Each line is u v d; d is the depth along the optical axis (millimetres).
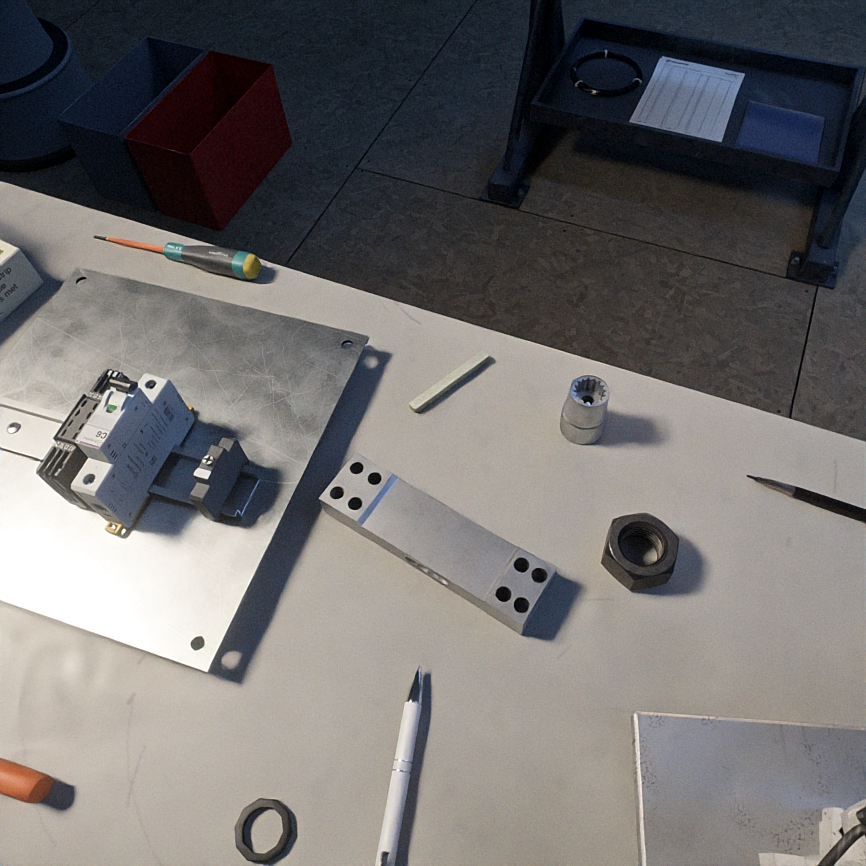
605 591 442
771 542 455
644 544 457
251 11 2425
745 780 375
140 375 516
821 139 1672
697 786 374
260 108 1859
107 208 1936
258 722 410
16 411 503
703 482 479
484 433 504
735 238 1795
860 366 1581
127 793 393
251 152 1883
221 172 1795
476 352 542
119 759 402
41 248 617
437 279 1761
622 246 1795
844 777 374
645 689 412
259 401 501
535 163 1969
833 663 416
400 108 2118
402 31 2328
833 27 2248
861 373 1571
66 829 386
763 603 435
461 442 501
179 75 1838
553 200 1891
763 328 1645
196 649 433
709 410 508
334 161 2004
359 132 2066
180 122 1871
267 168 1973
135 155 1750
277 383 509
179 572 437
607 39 1912
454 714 408
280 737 405
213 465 429
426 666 423
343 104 2137
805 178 1596
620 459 490
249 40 2334
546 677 417
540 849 373
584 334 1655
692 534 460
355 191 1937
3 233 629
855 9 2289
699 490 476
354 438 506
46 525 457
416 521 450
